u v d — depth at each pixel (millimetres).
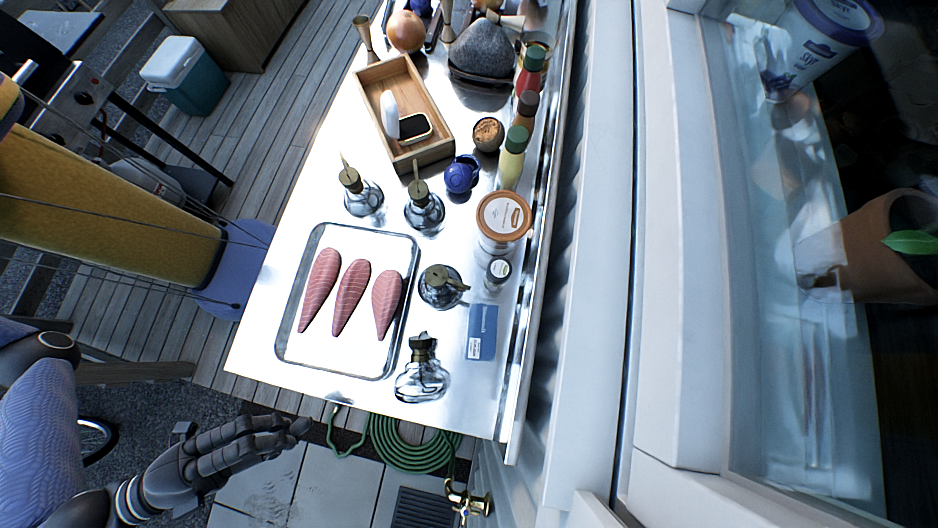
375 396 503
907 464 1193
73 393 434
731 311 191
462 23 759
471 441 1265
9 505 281
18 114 487
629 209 300
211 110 1775
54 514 260
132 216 903
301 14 2043
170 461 297
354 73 640
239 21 1584
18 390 379
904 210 197
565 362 259
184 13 1473
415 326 536
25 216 633
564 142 698
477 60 632
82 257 795
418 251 576
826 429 217
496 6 726
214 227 1273
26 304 1275
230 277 1282
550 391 417
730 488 146
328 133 656
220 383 1326
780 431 174
